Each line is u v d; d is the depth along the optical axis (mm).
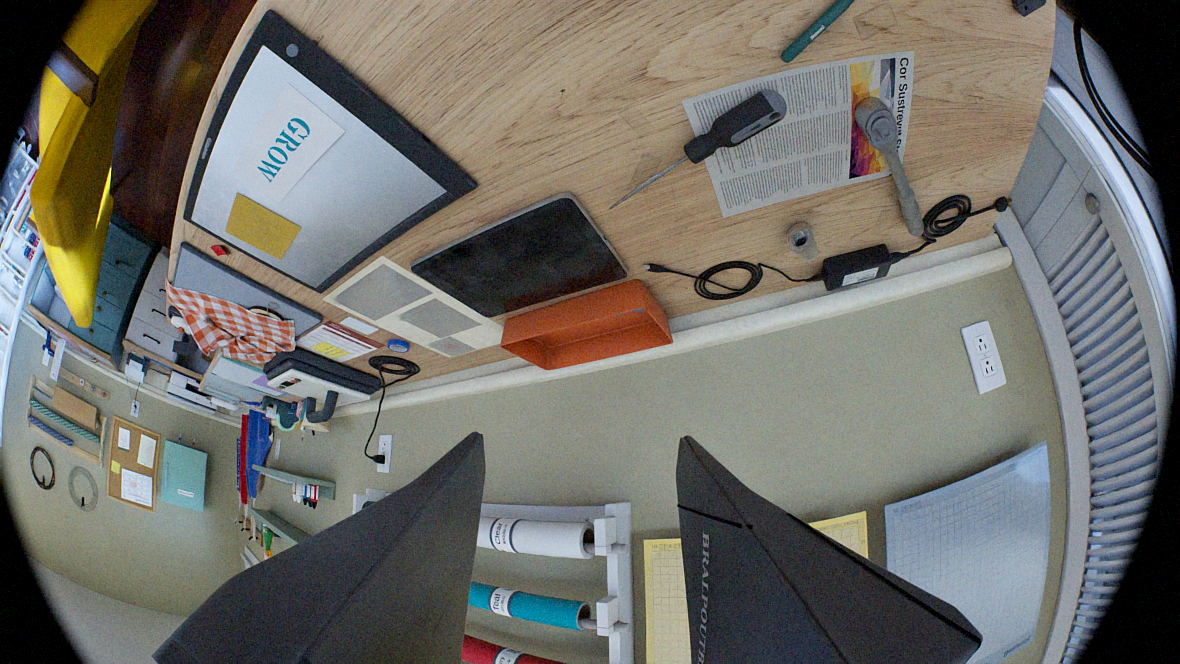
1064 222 189
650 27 200
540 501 659
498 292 518
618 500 589
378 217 358
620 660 416
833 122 254
